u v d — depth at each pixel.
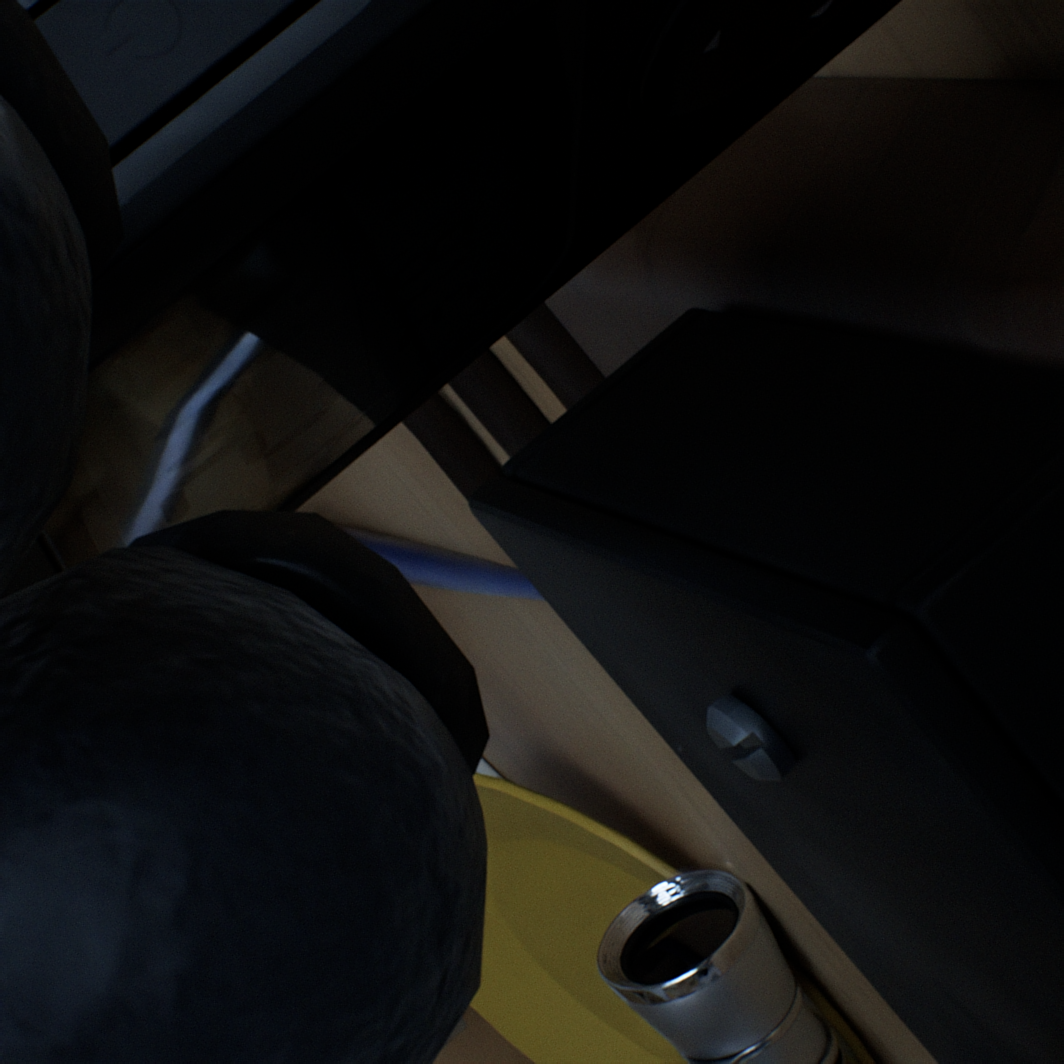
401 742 0.066
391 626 0.071
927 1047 0.197
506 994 0.589
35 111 0.058
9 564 0.055
